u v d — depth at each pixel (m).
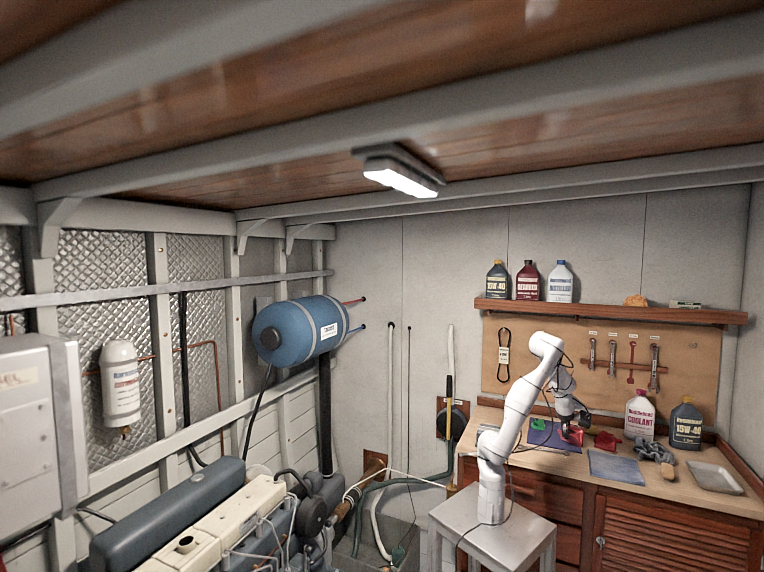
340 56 0.471
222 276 1.767
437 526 1.424
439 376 2.311
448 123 0.579
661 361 1.820
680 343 1.783
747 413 1.598
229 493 1.533
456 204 1.646
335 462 2.658
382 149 0.810
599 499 1.512
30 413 0.907
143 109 0.600
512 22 0.417
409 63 0.496
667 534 1.433
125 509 1.399
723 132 0.869
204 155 0.771
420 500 2.436
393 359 2.431
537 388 1.352
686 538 1.410
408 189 1.029
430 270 2.278
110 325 1.324
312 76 0.518
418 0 0.375
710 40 0.431
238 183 1.177
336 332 1.986
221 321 1.771
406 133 0.616
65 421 0.973
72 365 0.986
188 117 0.641
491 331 2.144
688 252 1.754
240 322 1.821
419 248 2.295
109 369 1.248
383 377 2.472
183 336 1.567
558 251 1.980
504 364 2.129
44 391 0.933
